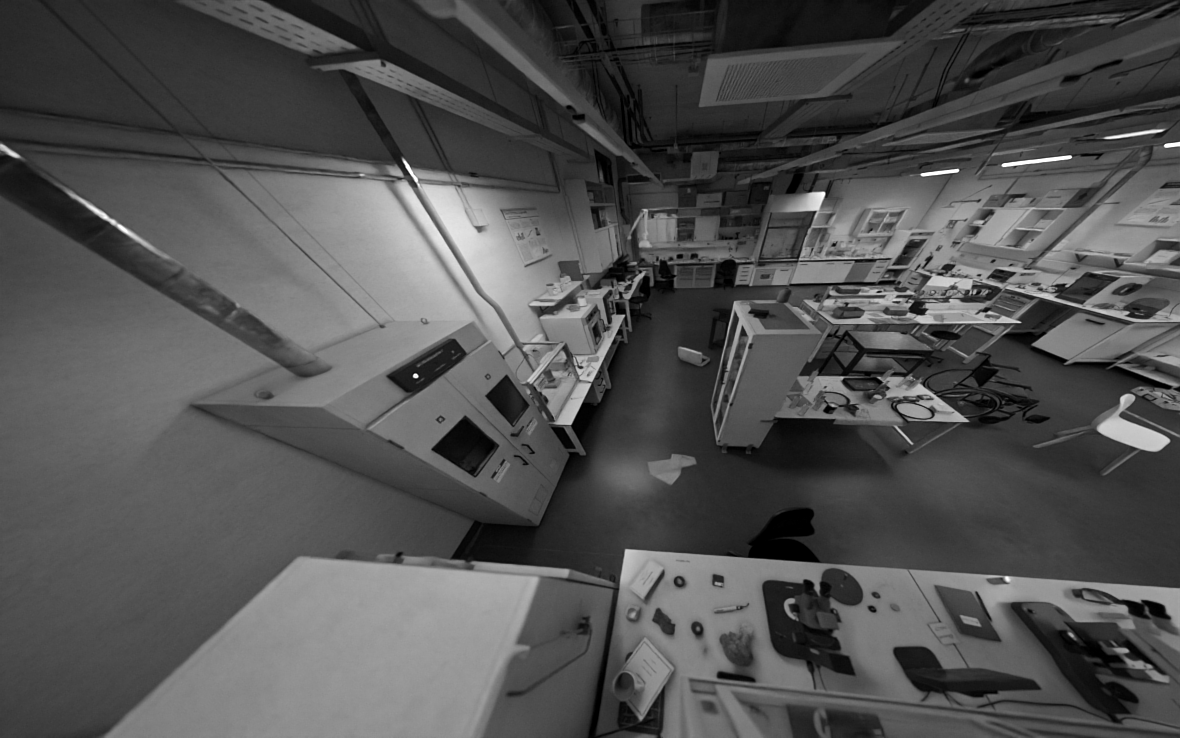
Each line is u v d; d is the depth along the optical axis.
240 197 0.991
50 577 0.706
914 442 2.869
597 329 3.562
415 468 1.269
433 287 1.787
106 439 0.770
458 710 0.414
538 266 3.122
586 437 3.123
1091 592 1.248
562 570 0.728
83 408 0.739
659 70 2.482
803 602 1.051
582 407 3.596
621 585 1.344
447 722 0.405
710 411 3.424
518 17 1.342
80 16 0.719
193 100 0.889
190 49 0.881
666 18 1.538
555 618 0.643
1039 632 1.113
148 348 0.827
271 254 1.071
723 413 2.756
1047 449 2.725
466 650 0.470
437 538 1.882
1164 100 2.076
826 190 6.808
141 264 0.685
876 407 2.390
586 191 3.718
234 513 1.001
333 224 1.259
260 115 1.031
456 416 1.353
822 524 2.188
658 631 1.193
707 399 3.635
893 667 1.075
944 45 2.283
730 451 2.864
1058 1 1.419
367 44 0.872
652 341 5.248
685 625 1.207
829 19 0.901
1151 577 1.810
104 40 0.750
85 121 0.714
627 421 3.327
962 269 6.126
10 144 0.634
